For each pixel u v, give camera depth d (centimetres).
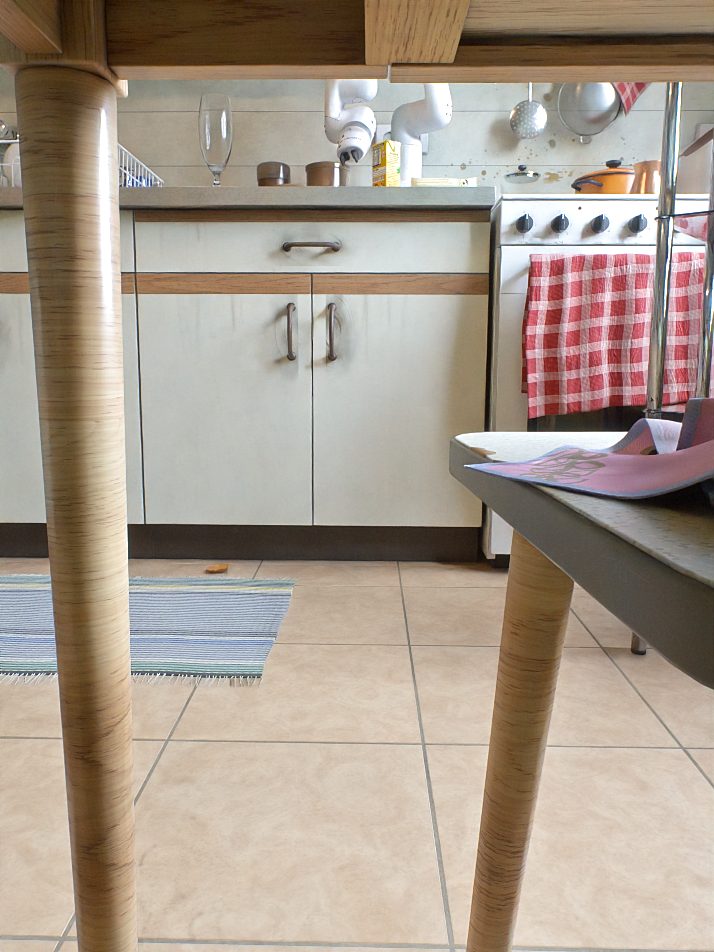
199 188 159.9
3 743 95.1
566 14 32.9
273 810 81.3
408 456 171.6
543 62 34.9
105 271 36.9
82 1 33.9
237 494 173.8
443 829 78.1
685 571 15.4
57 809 81.3
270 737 96.9
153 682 112.8
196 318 168.1
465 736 97.4
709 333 136.2
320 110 213.3
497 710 42.1
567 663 120.9
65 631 38.9
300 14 35.1
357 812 81.0
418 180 175.5
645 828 78.4
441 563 179.8
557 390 155.6
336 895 68.4
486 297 166.0
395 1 29.0
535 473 27.4
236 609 144.5
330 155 215.0
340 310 167.1
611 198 156.7
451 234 164.2
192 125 214.6
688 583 15.0
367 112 177.9
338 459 172.1
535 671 40.2
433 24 31.0
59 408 36.9
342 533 180.8
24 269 167.3
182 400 170.9
